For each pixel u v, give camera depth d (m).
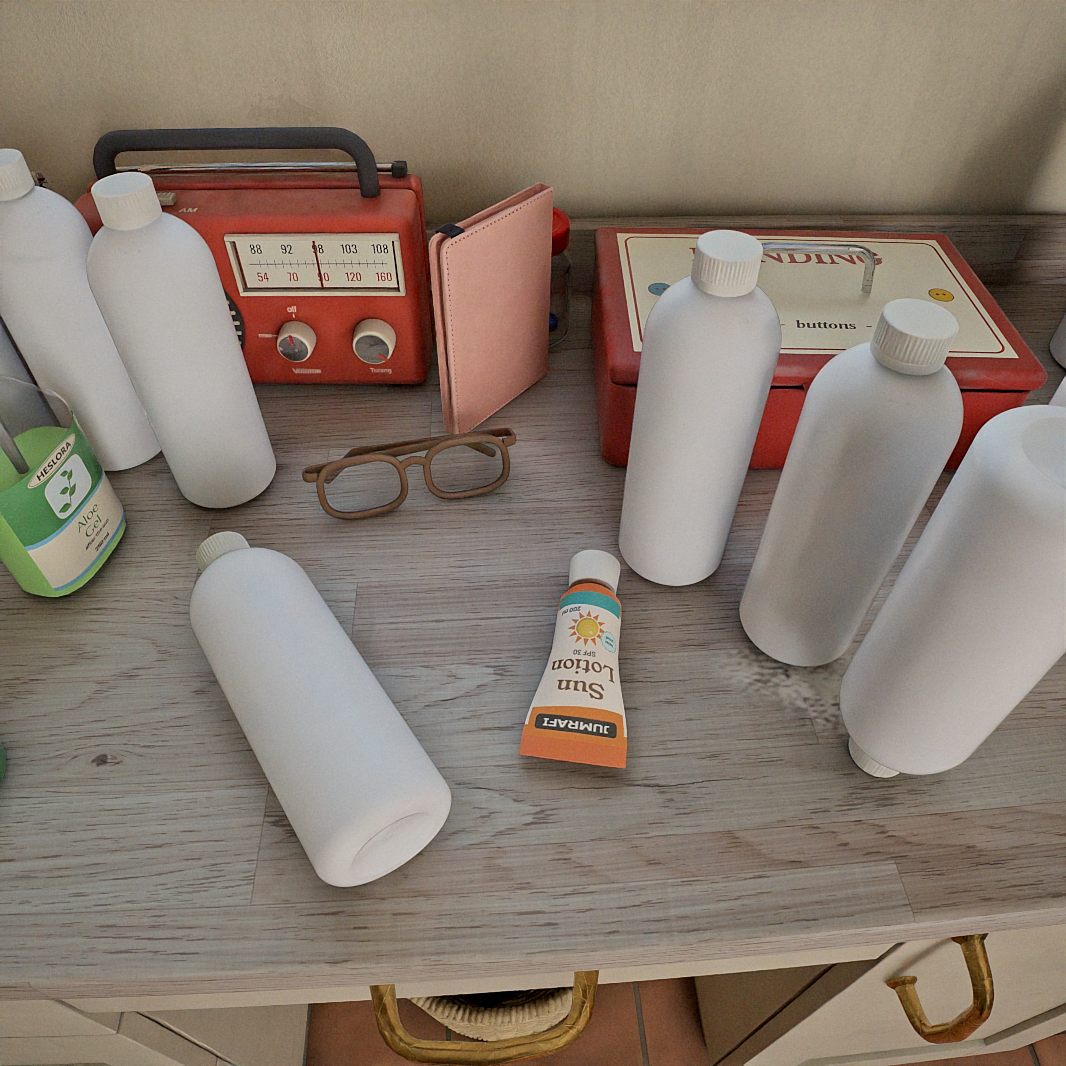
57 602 0.449
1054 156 0.637
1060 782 0.379
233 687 0.357
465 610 0.448
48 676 0.415
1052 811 0.369
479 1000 0.999
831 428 0.316
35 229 0.405
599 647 0.398
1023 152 0.633
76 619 0.441
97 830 0.360
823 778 0.381
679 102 0.590
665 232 0.579
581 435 0.552
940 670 0.290
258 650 0.355
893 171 0.640
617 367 0.467
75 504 0.429
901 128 0.614
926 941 0.445
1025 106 0.605
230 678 0.359
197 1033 0.607
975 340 0.488
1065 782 0.379
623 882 0.347
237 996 0.428
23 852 0.352
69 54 0.534
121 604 0.449
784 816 0.368
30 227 0.404
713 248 0.331
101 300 0.390
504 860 0.354
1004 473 0.240
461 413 0.531
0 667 0.419
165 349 0.407
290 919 0.335
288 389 0.585
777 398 0.482
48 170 0.591
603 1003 1.010
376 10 0.531
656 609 0.450
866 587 0.369
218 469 0.472
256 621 0.364
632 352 0.475
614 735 0.381
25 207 0.404
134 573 0.464
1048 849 0.357
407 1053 0.379
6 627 0.437
